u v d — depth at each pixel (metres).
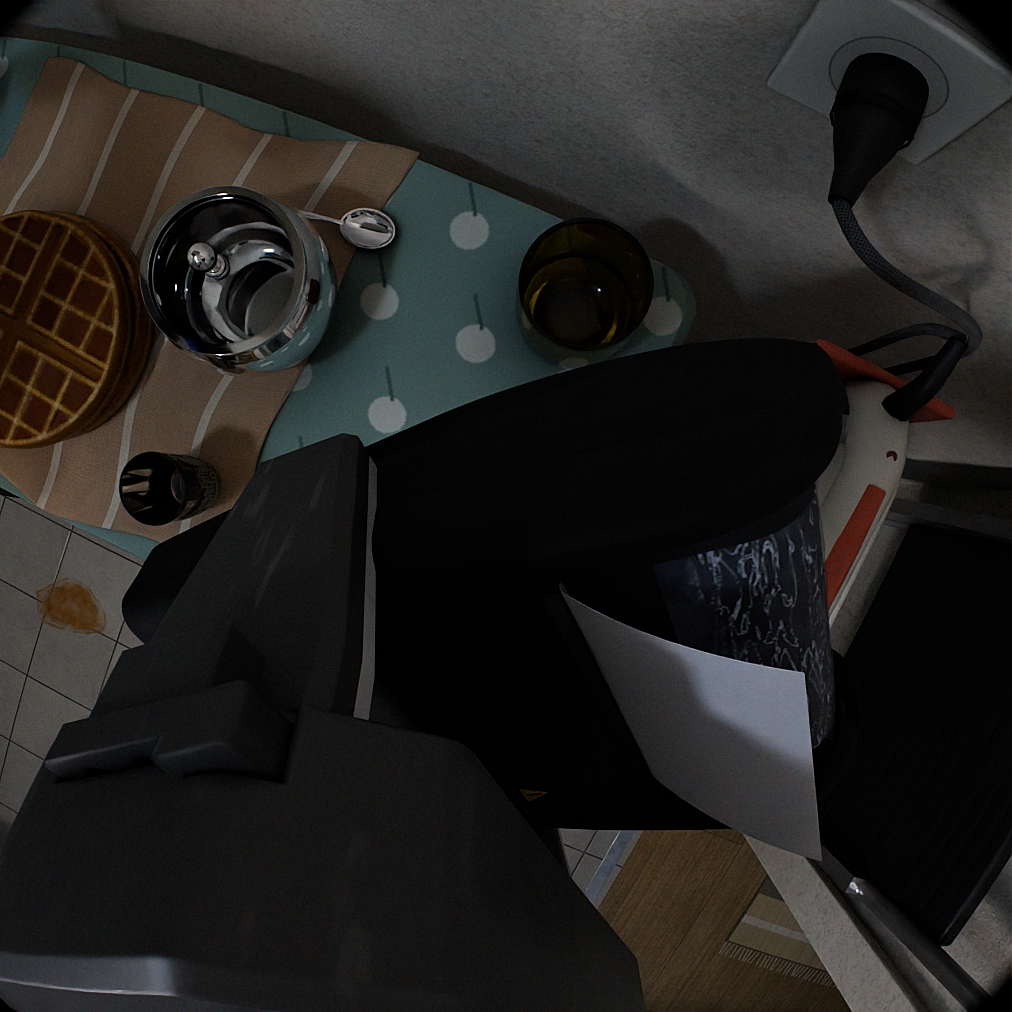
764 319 0.543
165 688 0.056
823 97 0.245
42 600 1.377
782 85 0.251
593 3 0.262
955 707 0.519
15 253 0.392
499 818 0.060
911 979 0.480
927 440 0.638
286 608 0.071
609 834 1.380
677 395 0.089
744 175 0.348
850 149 0.215
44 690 1.398
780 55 0.244
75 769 0.051
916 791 0.519
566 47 0.303
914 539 0.641
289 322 0.358
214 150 0.418
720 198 0.385
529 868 0.064
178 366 0.434
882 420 0.304
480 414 0.113
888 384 0.325
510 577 0.079
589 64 0.309
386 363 0.429
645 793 0.124
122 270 0.406
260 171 0.416
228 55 0.454
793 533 0.080
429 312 0.425
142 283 0.347
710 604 0.087
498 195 0.416
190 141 0.418
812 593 0.088
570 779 0.122
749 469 0.068
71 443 0.442
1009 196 0.251
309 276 0.357
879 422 0.304
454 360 0.427
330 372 0.431
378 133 0.504
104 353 0.397
